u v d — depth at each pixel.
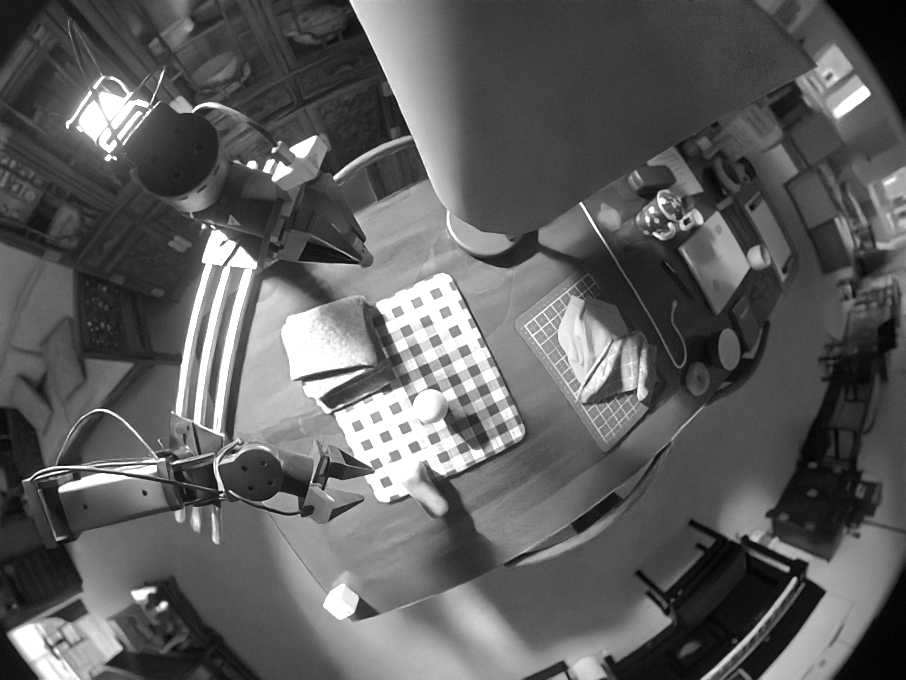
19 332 0.561
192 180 0.123
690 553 1.243
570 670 1.142
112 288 0.966
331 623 1.212
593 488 0.539
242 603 1.206
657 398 0.561
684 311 0.584
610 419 0.548
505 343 0.574
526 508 0.536
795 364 1.390
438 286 0.578
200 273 1.381
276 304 0.582
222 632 1.154
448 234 0.599
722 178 0.591
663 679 0.721
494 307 0.582
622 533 1.283
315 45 0.728
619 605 1.214
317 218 0.228
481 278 0.588
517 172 0.221
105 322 0.870
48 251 0.472
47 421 0.853
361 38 0.702
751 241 0.617
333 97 0.920
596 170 0.193
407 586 0.513
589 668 1.040
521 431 0.547
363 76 0.886
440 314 0.572
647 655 0.991
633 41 0.063
